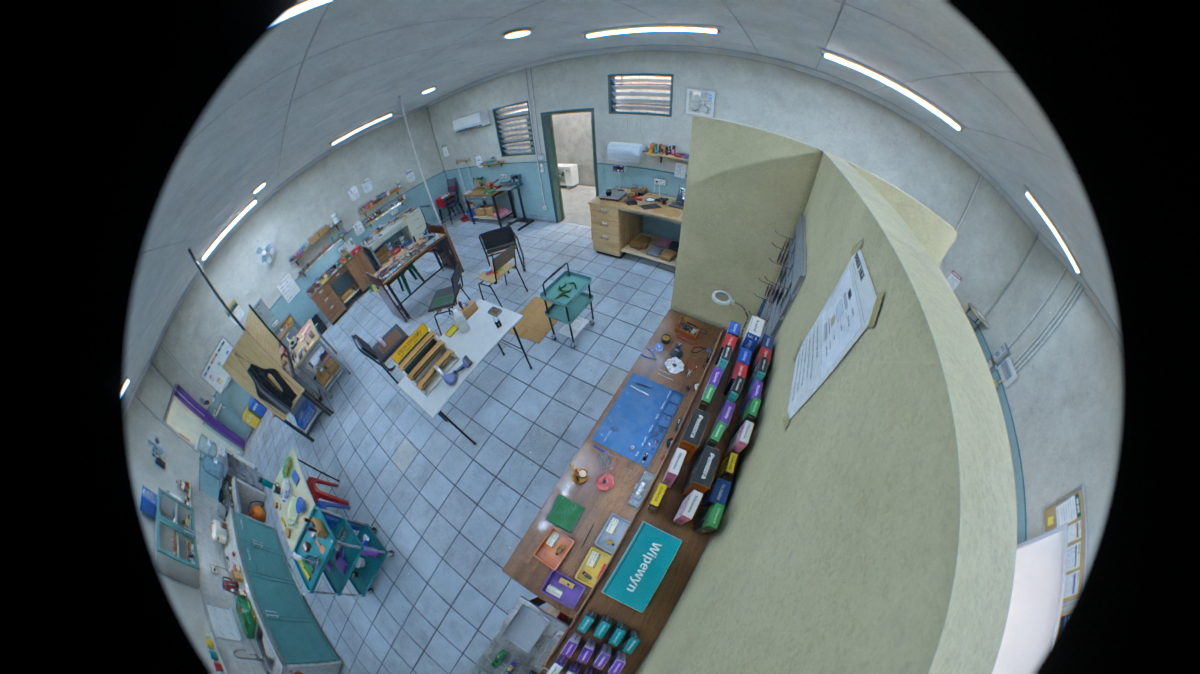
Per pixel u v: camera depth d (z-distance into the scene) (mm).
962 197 1069
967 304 1782
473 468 2280
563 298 2540
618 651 480
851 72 805
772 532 324
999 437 85
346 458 2235
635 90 3544
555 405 2628
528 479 2244
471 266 4032
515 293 3552
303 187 1929
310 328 2376
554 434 2469
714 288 1769
